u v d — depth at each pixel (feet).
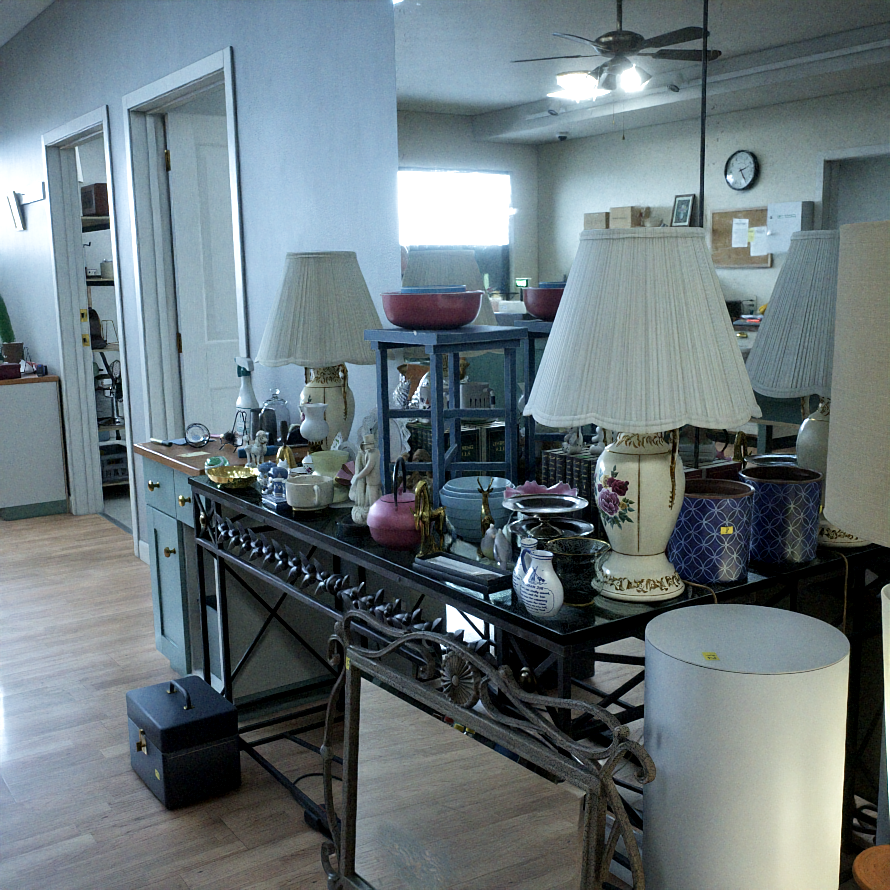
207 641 9.760
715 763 4.760
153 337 15.309
